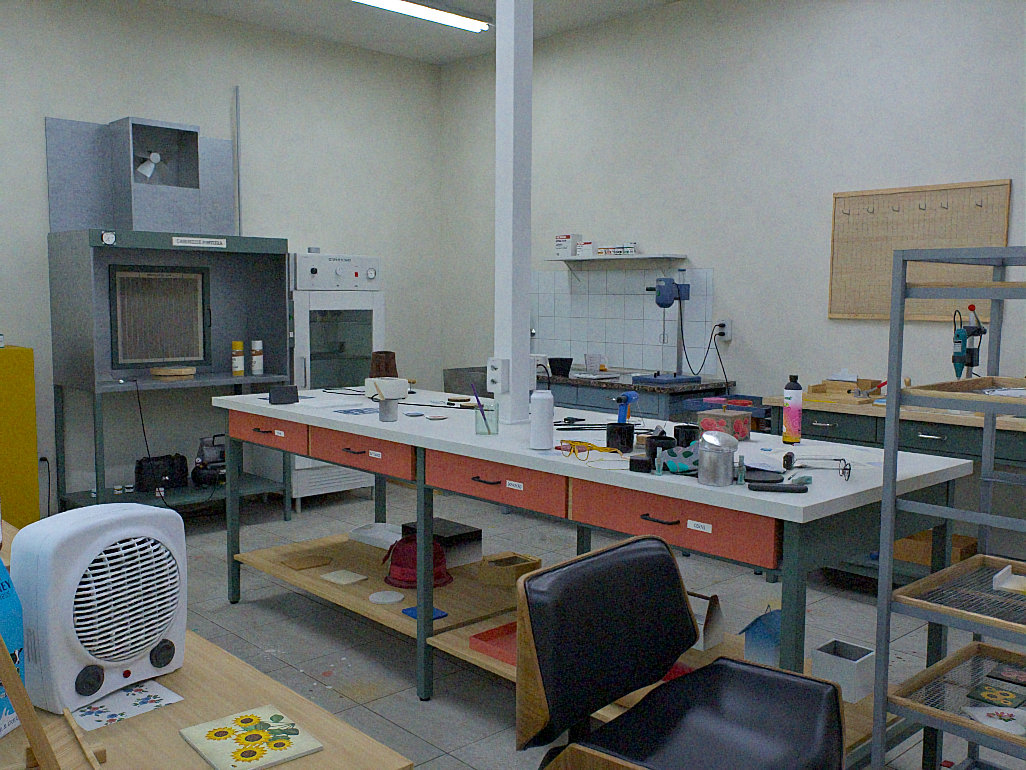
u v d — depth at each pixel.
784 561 2.150
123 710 1.364
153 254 5.489
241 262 5.859
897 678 3.426
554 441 2.933
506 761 2.790
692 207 5.456
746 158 5.181
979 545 2.493
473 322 6.911
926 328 4.528
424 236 7.021
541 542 5.230
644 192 5.701
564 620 1.650
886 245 4.624
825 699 1.734
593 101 5.951
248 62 5.990
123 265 5.365
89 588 1.425
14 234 5.161
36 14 5.158
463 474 2.946
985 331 4.131
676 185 5.528
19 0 5.098
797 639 2.147
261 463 6.093
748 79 5.144
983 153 4.299
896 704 2.144
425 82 6.923
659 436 2.532
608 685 1.790
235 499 4.133
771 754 1.672
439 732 2.969
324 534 5.368
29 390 4.903
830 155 4.828
